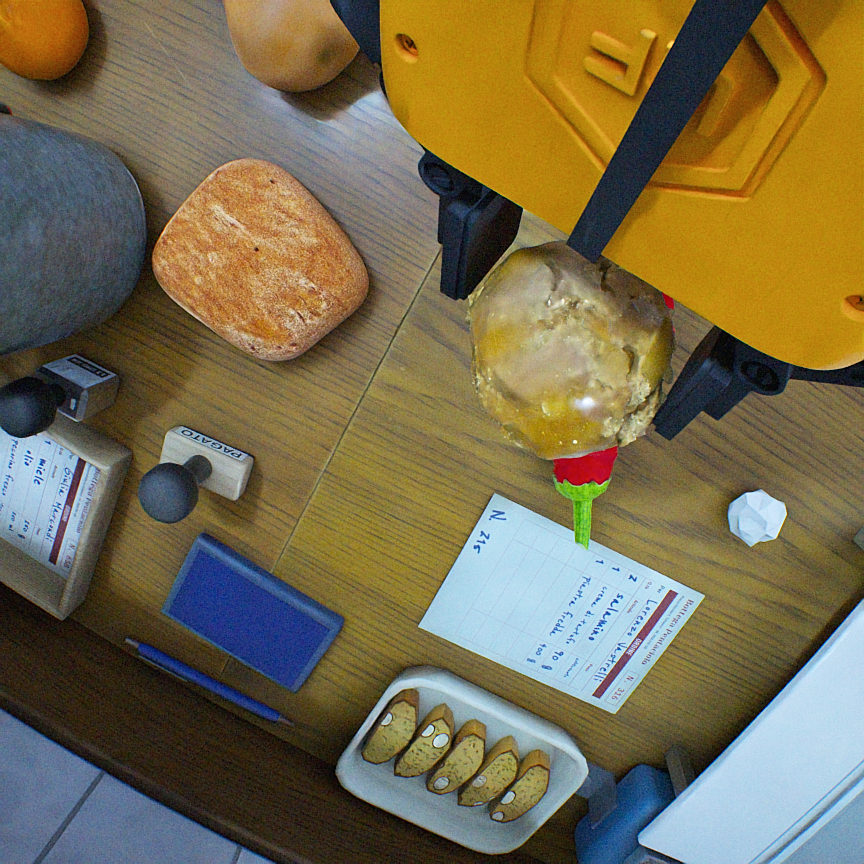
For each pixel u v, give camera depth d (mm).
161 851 353
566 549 389
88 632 455
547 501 382
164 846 357
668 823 374
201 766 409
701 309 108
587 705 423
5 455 417
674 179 89
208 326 347
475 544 395
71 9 303
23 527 433
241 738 446
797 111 70
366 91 326
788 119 71
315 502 402
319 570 416
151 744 404
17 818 326
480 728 425
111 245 308
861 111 64
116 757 382
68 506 422
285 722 453
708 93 75
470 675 427
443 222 173
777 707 339
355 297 337
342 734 457
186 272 332
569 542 387
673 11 69
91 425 407
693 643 399
